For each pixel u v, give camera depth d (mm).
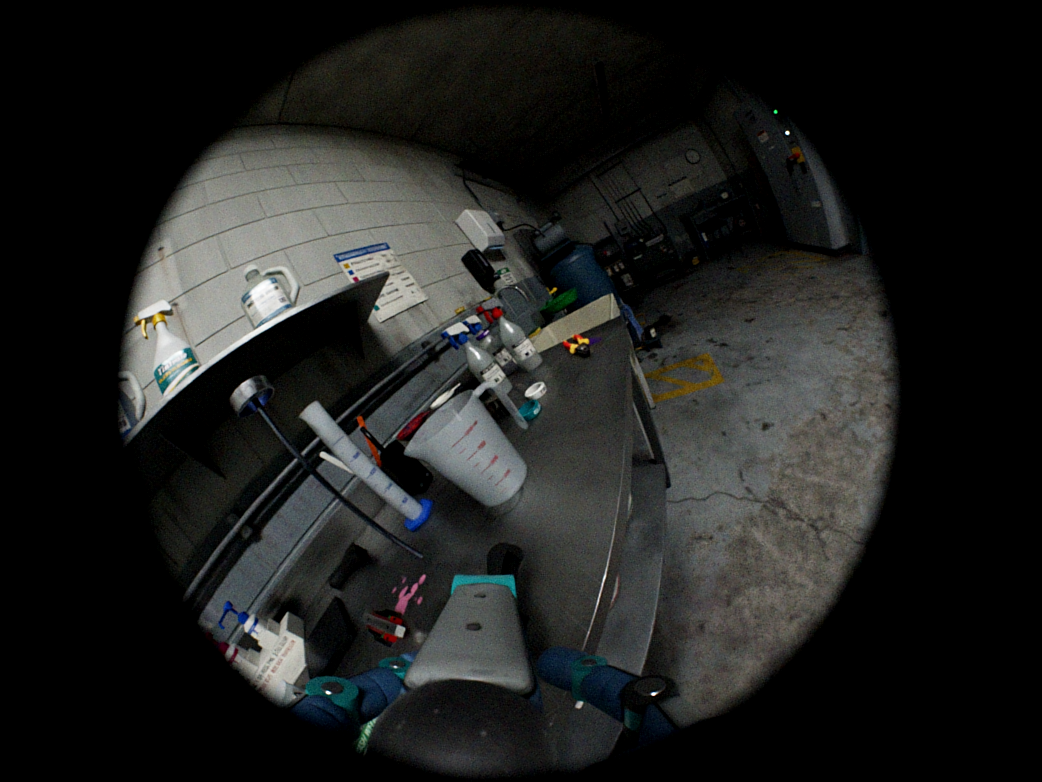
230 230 281
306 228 515
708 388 1124
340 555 394
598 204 3294
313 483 429
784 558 282
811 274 787
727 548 480
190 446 169
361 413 591
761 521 443
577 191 3278
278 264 437
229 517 217
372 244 739
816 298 679
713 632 286
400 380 721
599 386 384
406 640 151
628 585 502
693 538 612
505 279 1439
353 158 693
